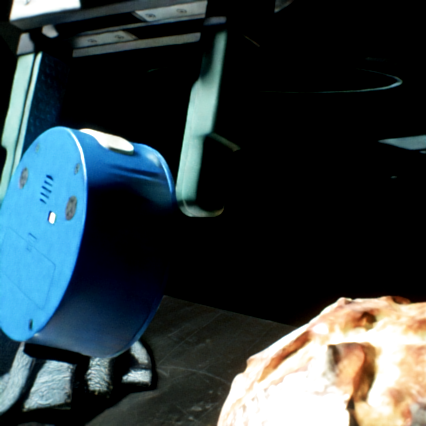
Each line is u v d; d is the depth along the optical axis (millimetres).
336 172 2078
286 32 3290
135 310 356
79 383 670
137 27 423
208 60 369
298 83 2571
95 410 666
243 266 2135
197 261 2185
